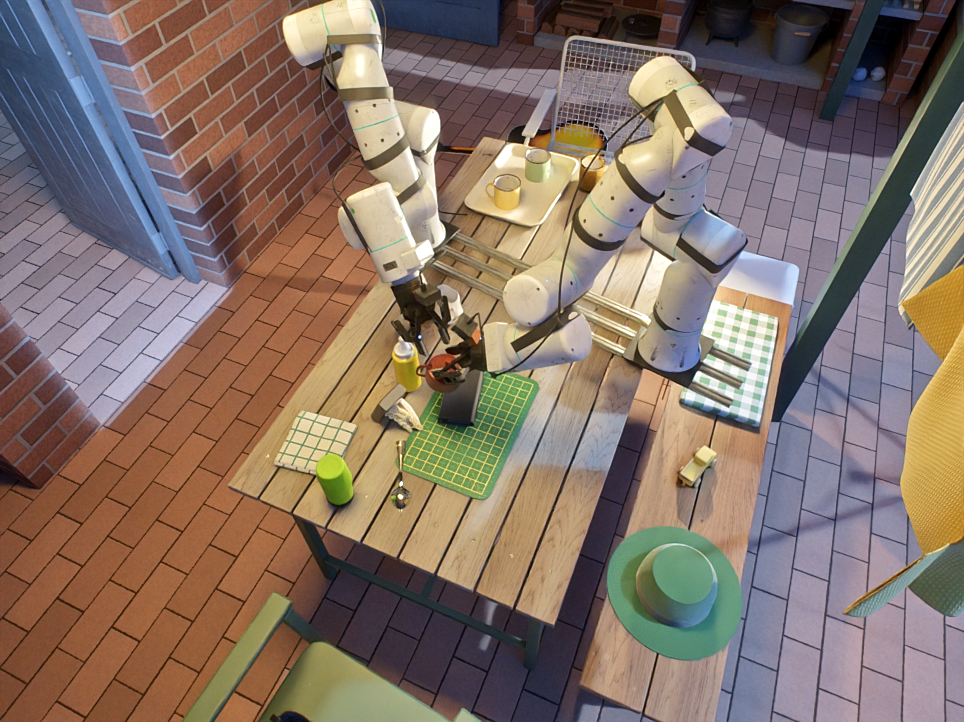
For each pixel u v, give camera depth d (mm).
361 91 1374
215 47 2497
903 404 2544
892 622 2041
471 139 3682
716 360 2105
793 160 3524
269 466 1572
